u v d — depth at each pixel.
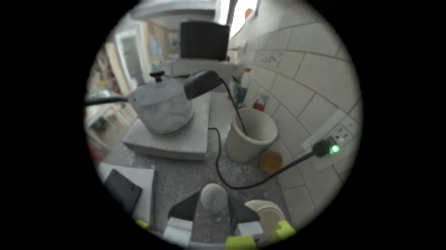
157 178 0.146
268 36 0.241
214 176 0.185
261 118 0.212
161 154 0.171
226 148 0.222
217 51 0.454
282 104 0.218
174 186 0.145
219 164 0.214
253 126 0.243
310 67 0.118
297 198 0.107
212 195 0.083
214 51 0.452
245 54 0.507
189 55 0.449
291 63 0.169
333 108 0.081
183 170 0.182
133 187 0.097
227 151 0.218
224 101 0.496
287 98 0.197
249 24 0.397
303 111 0.147
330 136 0.081
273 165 0.170
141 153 0.180
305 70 0.132
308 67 0.123
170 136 0.180
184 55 0.446
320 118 0.106
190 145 0.173
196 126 0.221
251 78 0.424
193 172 0.184
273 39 0.218
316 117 0.115
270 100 0.273
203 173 0.187
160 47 2.025
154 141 0.159
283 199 0.135
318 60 0.096
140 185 0.109
